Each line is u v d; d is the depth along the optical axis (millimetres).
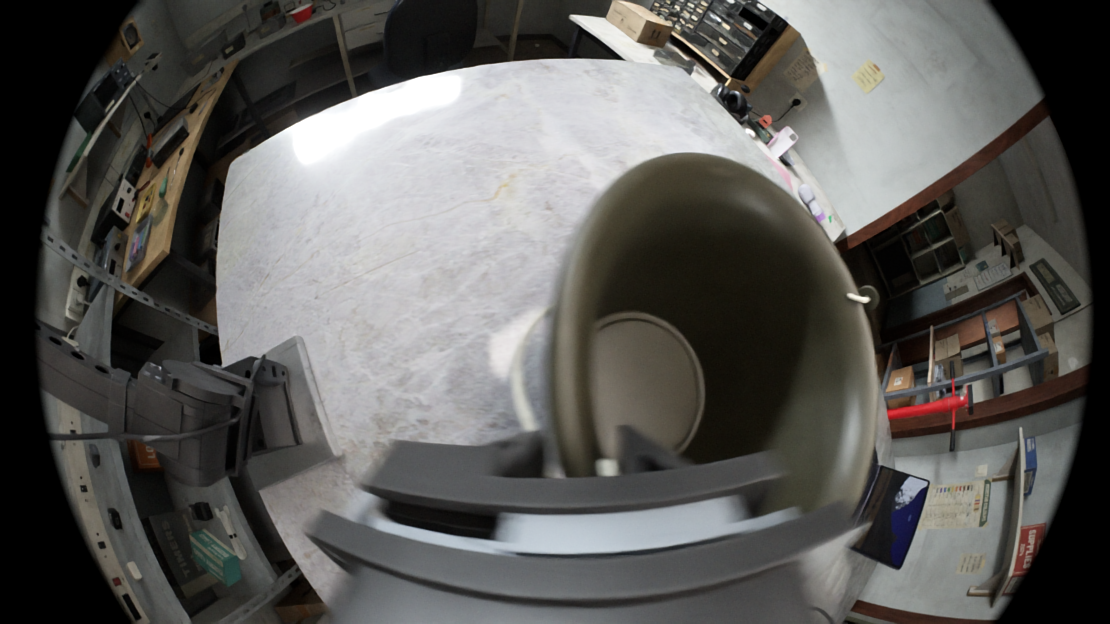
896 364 1319
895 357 1335
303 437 235
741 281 285
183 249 648
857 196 895
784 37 697
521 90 491
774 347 284
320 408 257
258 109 991
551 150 452
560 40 2048
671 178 169
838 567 350
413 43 744
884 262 2473
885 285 2530
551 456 318
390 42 673
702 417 370
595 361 357
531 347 350
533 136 453
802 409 236
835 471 163
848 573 350
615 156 483
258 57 770
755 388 305
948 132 313
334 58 1260
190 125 337
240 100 924
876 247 2482
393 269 335
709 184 189
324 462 237
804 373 246
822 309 224
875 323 2215
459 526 50
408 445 62
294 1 551
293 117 1193
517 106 472
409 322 323
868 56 465
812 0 488
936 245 1626
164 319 479
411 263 343
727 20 771
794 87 891
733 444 294
